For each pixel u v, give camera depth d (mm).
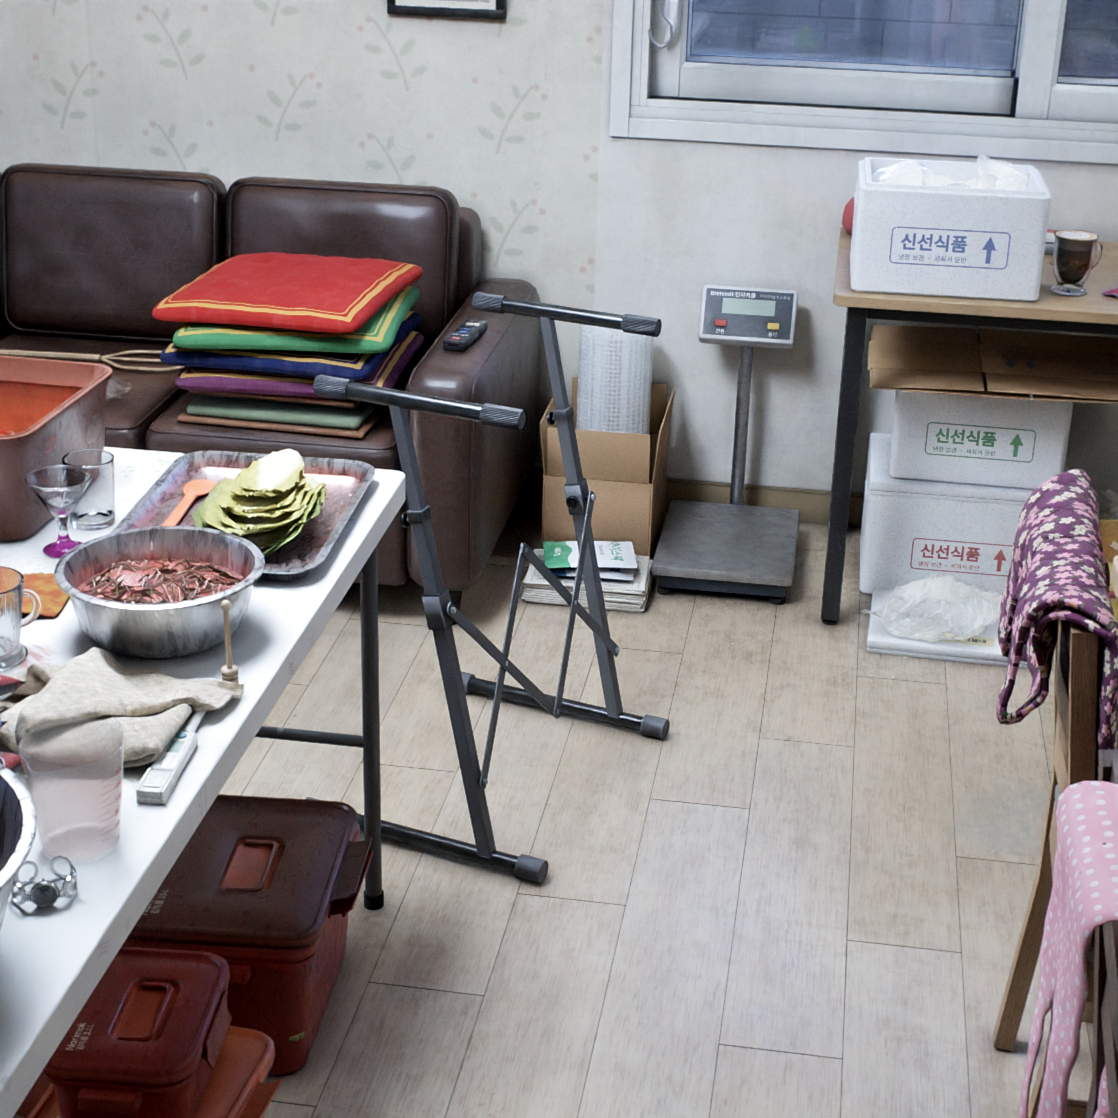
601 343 4371
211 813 2909
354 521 2692
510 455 4259
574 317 3420
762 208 4420
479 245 4476
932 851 3324
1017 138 4263
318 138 4522
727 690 3863
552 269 4555
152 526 2650
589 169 4448
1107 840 1703
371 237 4304
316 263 4081
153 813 1963
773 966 3004
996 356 4206
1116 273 4046
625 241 4501
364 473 2822
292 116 4511
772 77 4365
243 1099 2415
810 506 4674
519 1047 2805
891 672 3955
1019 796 3504
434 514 3942
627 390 4604
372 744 3001
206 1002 2378
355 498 2712
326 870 2776
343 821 2901
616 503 4345
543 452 4335
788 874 3246
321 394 3029
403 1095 2700
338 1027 2837
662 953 3028
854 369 3925
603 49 4337
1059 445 4126
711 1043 2824
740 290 4417
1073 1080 2766
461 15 4334
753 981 2966
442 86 4428
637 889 3194
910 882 3233
